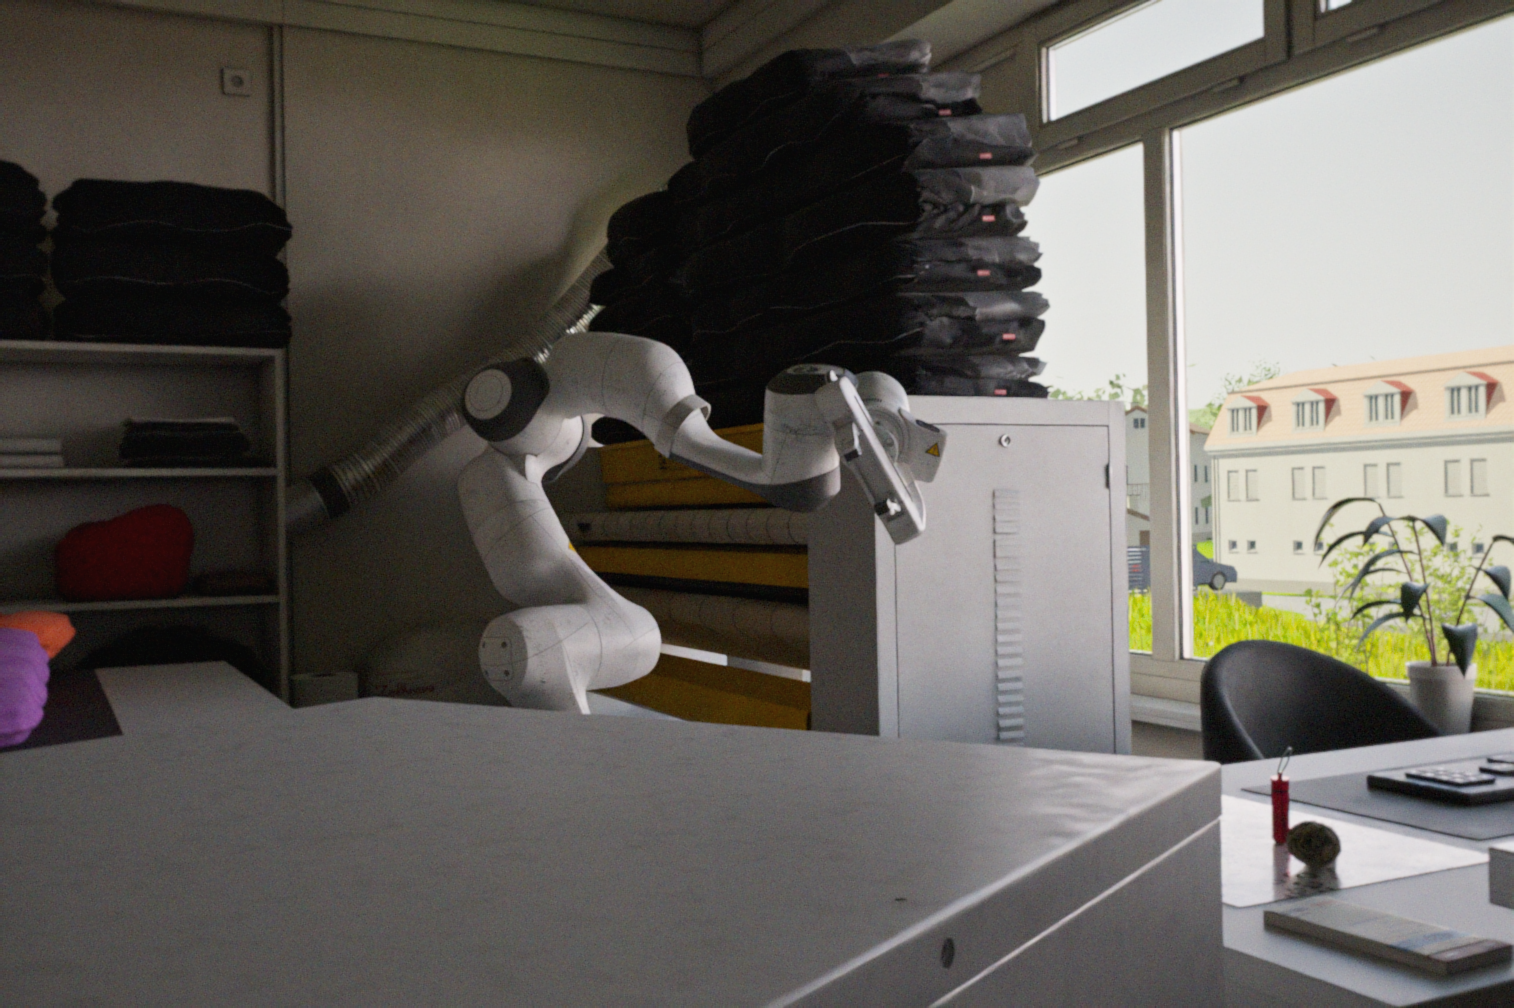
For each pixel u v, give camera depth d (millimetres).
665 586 4201
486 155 4982
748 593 3713
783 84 3393
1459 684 2823
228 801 680
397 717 958
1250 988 1035
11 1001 400
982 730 2863
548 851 566
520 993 398
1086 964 573
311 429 4712
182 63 4588
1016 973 517
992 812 623
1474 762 1685
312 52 4727
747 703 3238
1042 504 2934
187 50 4595
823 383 1762
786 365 3426
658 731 874
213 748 841
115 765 789
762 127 3448
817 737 838
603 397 1876
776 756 776
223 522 4356
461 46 4933
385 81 4831
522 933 456
